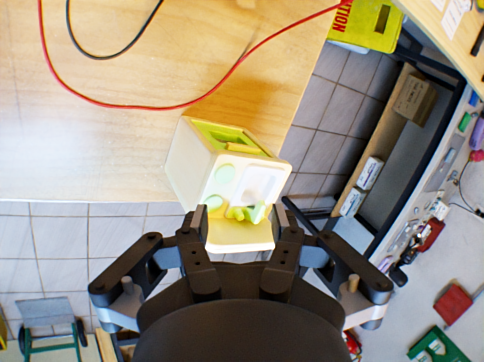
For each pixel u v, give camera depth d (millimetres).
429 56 1641
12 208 1074
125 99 262
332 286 145
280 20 291
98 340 1727
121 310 110
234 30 276
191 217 191
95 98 246
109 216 1380
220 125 319
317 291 116
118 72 245
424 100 1445
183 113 301
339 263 138
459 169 1338
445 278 1511
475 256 1363
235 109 329
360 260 134
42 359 1440
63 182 272
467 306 1311
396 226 1227
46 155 247
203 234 181
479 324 1272
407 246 1516
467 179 1450
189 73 280
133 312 110
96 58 224
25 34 182
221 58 287
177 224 1628
